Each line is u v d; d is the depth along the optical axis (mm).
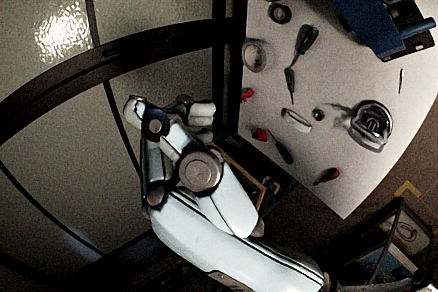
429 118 619
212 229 96
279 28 502
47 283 814
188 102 159
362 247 1397
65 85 499
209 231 96
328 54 430
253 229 104
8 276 444
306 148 660
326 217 1682
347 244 1558
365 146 415
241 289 102
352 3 184
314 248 2039
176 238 100
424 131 675
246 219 100
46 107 480
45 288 766
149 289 2478
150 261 3320
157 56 696
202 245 96
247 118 846
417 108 285
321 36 416
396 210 854
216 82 998
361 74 382
